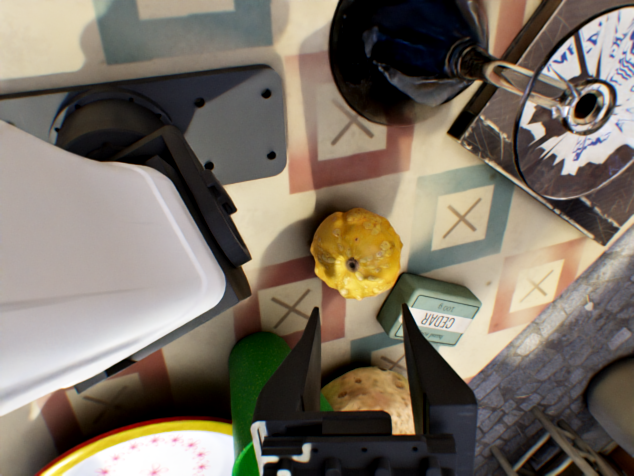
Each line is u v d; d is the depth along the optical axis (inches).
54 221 3.73
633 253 73.41
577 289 73.36
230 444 17.27
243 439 12.76
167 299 5.32
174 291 5.55
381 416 8.44
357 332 17.66
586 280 73.07
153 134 8.97
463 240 17.12
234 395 14.39
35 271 3.08
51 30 10.31
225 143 12.26
